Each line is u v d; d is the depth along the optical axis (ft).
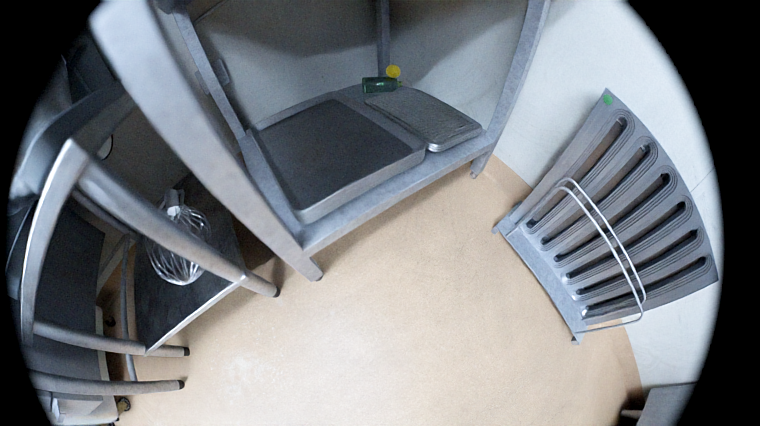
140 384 0.762
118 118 0.255
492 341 1.430
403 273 1.762
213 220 1.399
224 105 1.452
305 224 1.284
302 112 1.773
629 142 0.363
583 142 0.711
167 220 0.592
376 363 1.454
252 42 1.201
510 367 1.299
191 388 1.302
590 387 0.938
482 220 1.940
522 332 1.417
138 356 1.375
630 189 0.489
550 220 1.329
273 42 1.334
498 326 1.478
